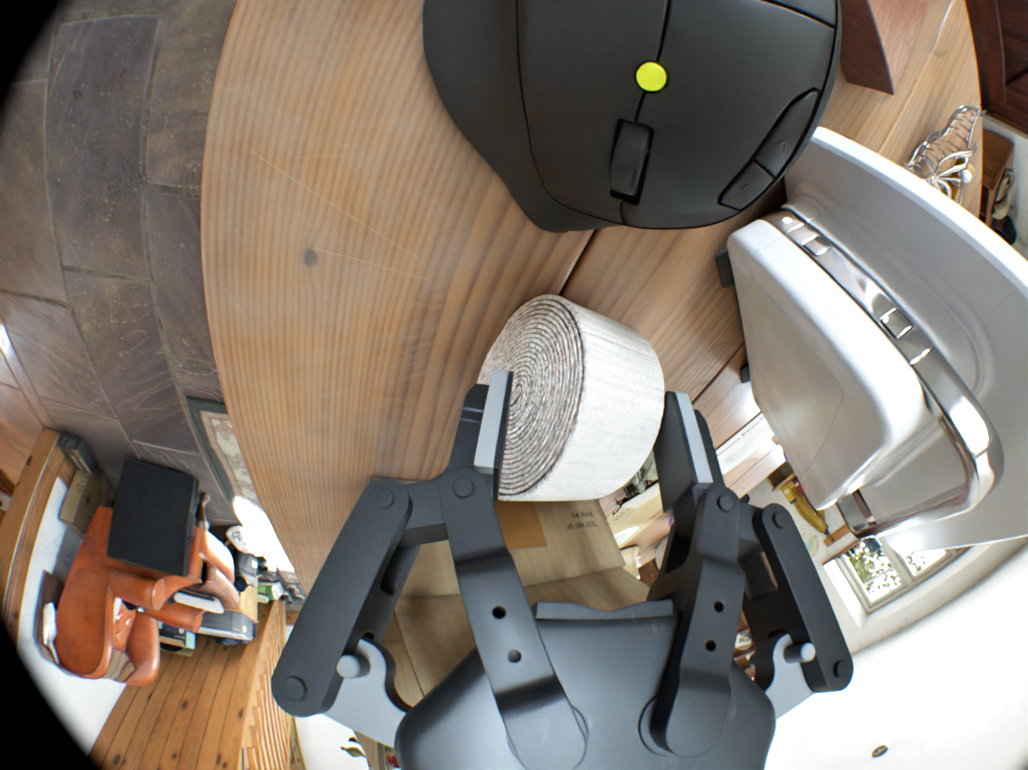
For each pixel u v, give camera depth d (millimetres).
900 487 136
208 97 363
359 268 107
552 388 108
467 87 72
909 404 69
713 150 57
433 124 85
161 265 518
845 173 91
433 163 93
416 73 73
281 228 86
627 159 64
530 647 50
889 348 77
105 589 420
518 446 116
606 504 337
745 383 259
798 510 2549
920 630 1218
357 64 64
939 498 73
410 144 86
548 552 212
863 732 725
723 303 183
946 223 57
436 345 140
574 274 141
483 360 155
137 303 525
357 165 84
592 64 50
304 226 89
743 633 2517
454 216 107
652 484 304
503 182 105
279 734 1026
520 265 129
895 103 114
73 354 433
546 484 102
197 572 822
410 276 116
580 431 96
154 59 224
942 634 963
